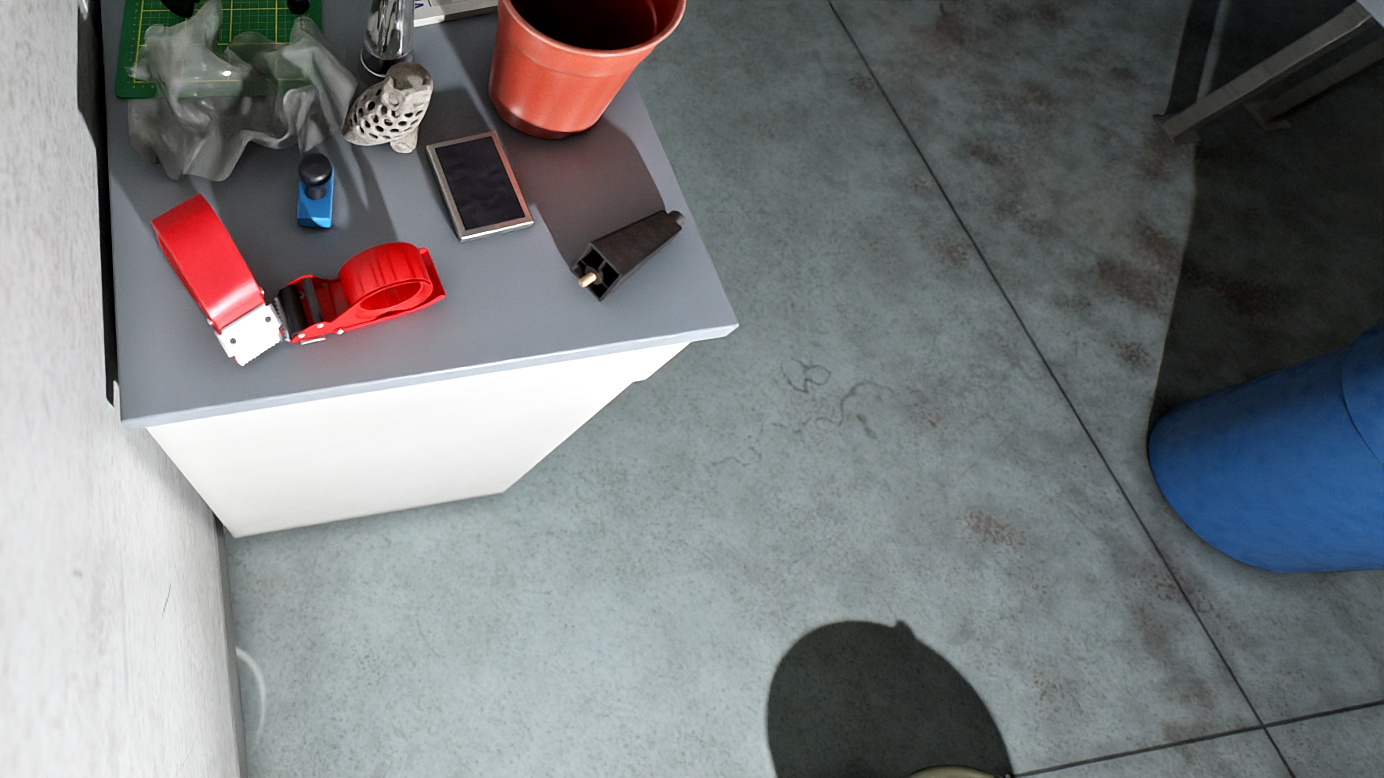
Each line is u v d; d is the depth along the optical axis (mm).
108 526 647
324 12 900
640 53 690
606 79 720
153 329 728
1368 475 1225
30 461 479
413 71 739
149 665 724
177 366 712
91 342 680
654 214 750
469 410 898
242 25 888
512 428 1023
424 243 767
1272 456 1348
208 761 974
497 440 1078
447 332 726
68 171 687
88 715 521
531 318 732
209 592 1210
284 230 774
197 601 1074
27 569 448
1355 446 1234
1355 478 1242
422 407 851
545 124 793
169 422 712
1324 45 1635
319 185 731
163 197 791
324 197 765
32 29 634
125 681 629
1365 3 1552
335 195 792
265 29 885
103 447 669
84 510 582
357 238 770
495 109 839
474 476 1319
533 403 917
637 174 802
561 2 816
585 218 780
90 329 684
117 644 621
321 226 768
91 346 678
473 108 840
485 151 800
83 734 505
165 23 889
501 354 717
